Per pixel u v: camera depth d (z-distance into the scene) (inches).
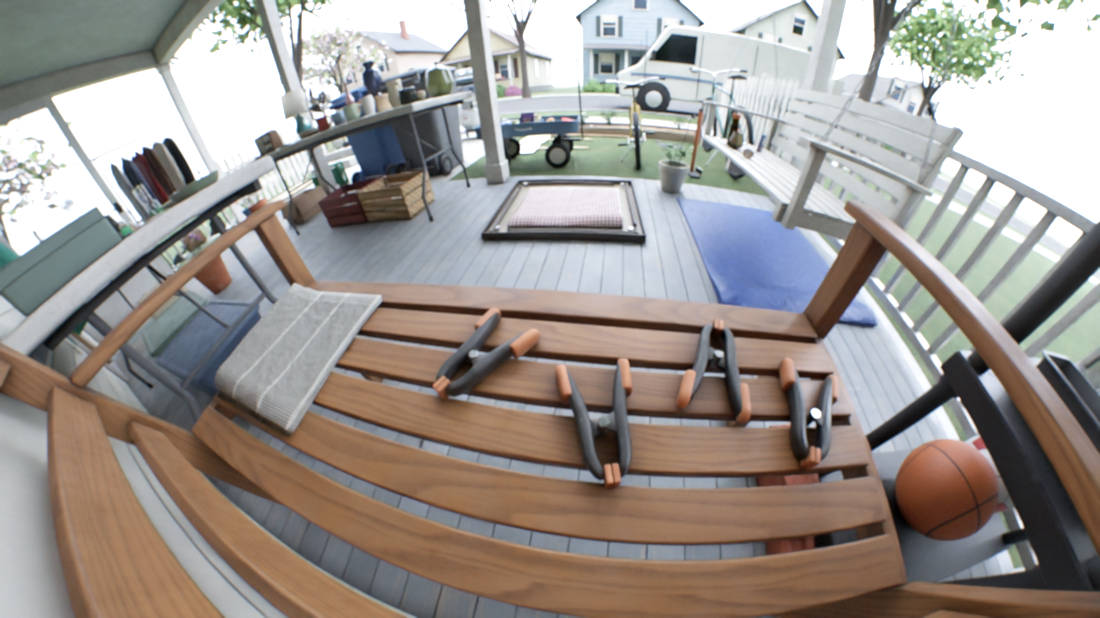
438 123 84.65
